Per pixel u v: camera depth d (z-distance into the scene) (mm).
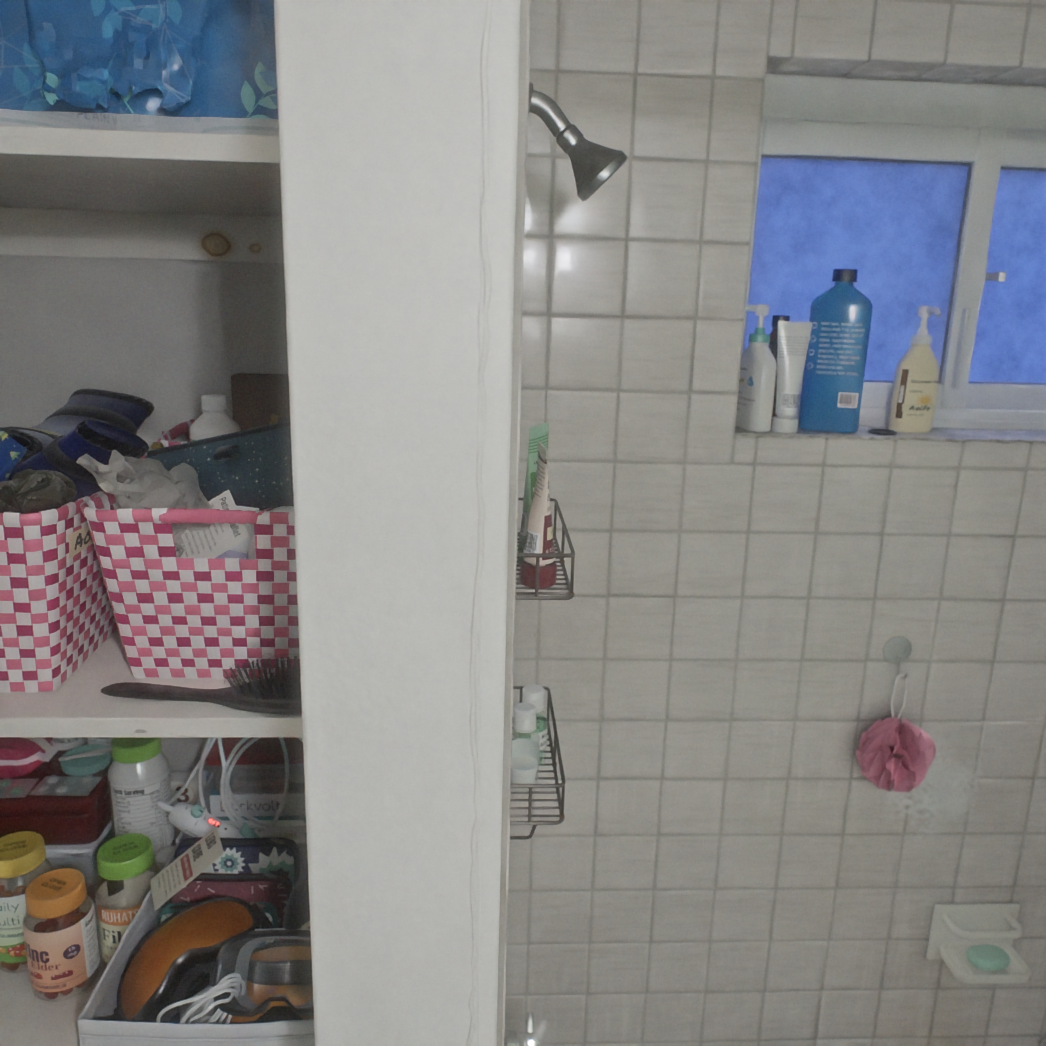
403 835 562
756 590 1411
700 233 1271
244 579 801
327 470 501
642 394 1323
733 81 1221
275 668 811
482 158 463
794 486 1371
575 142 881
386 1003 593
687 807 1503
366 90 453
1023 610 1443
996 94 1341
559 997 1588
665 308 1293
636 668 1434
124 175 773
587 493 1357
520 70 506
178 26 634
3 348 1268
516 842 1504
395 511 509
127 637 820
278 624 821
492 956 588
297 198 464
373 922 577
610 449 1342
